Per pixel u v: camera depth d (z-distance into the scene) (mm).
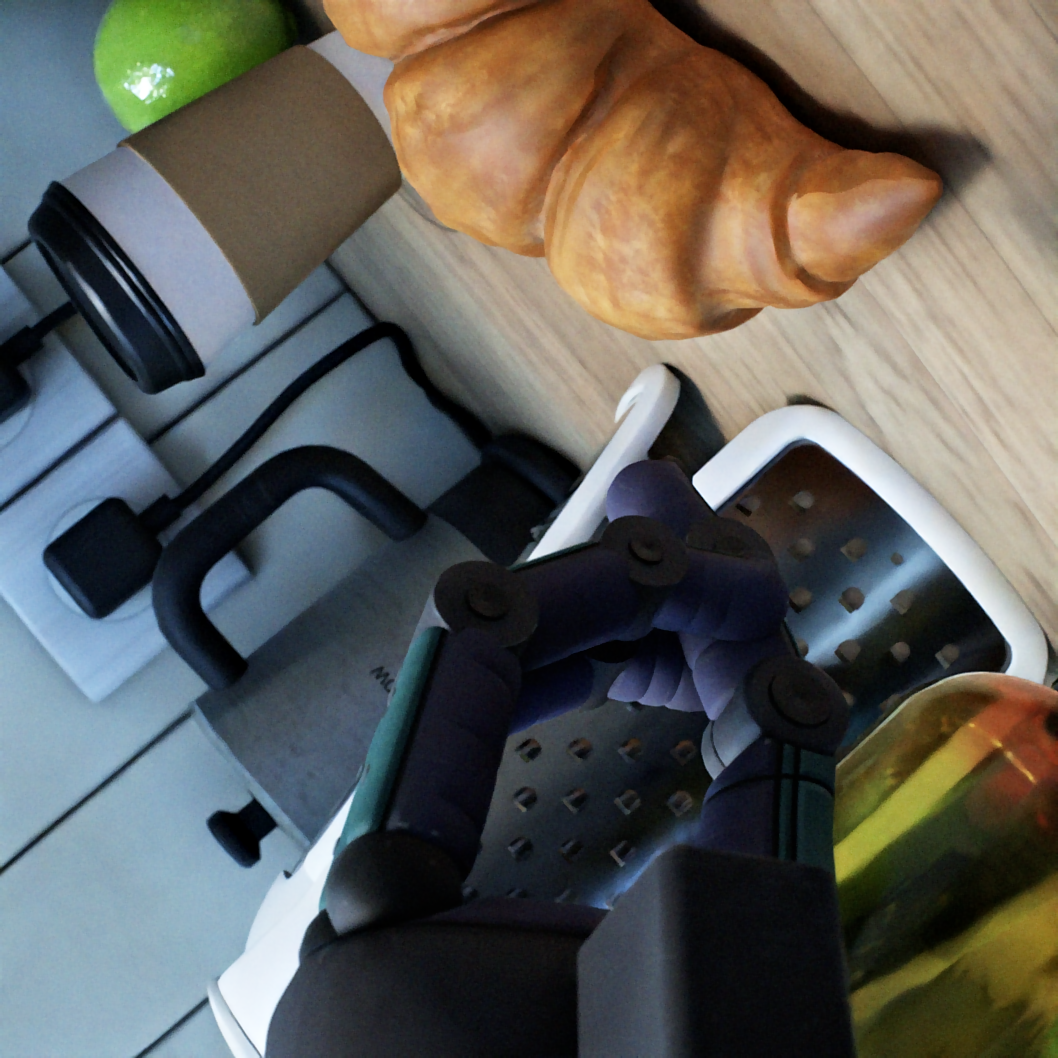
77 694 563
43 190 567
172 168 354
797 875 102
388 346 597
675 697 175
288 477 500
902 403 290
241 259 362
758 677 162
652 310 247
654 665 173
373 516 516
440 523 516
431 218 450
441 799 131
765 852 145
